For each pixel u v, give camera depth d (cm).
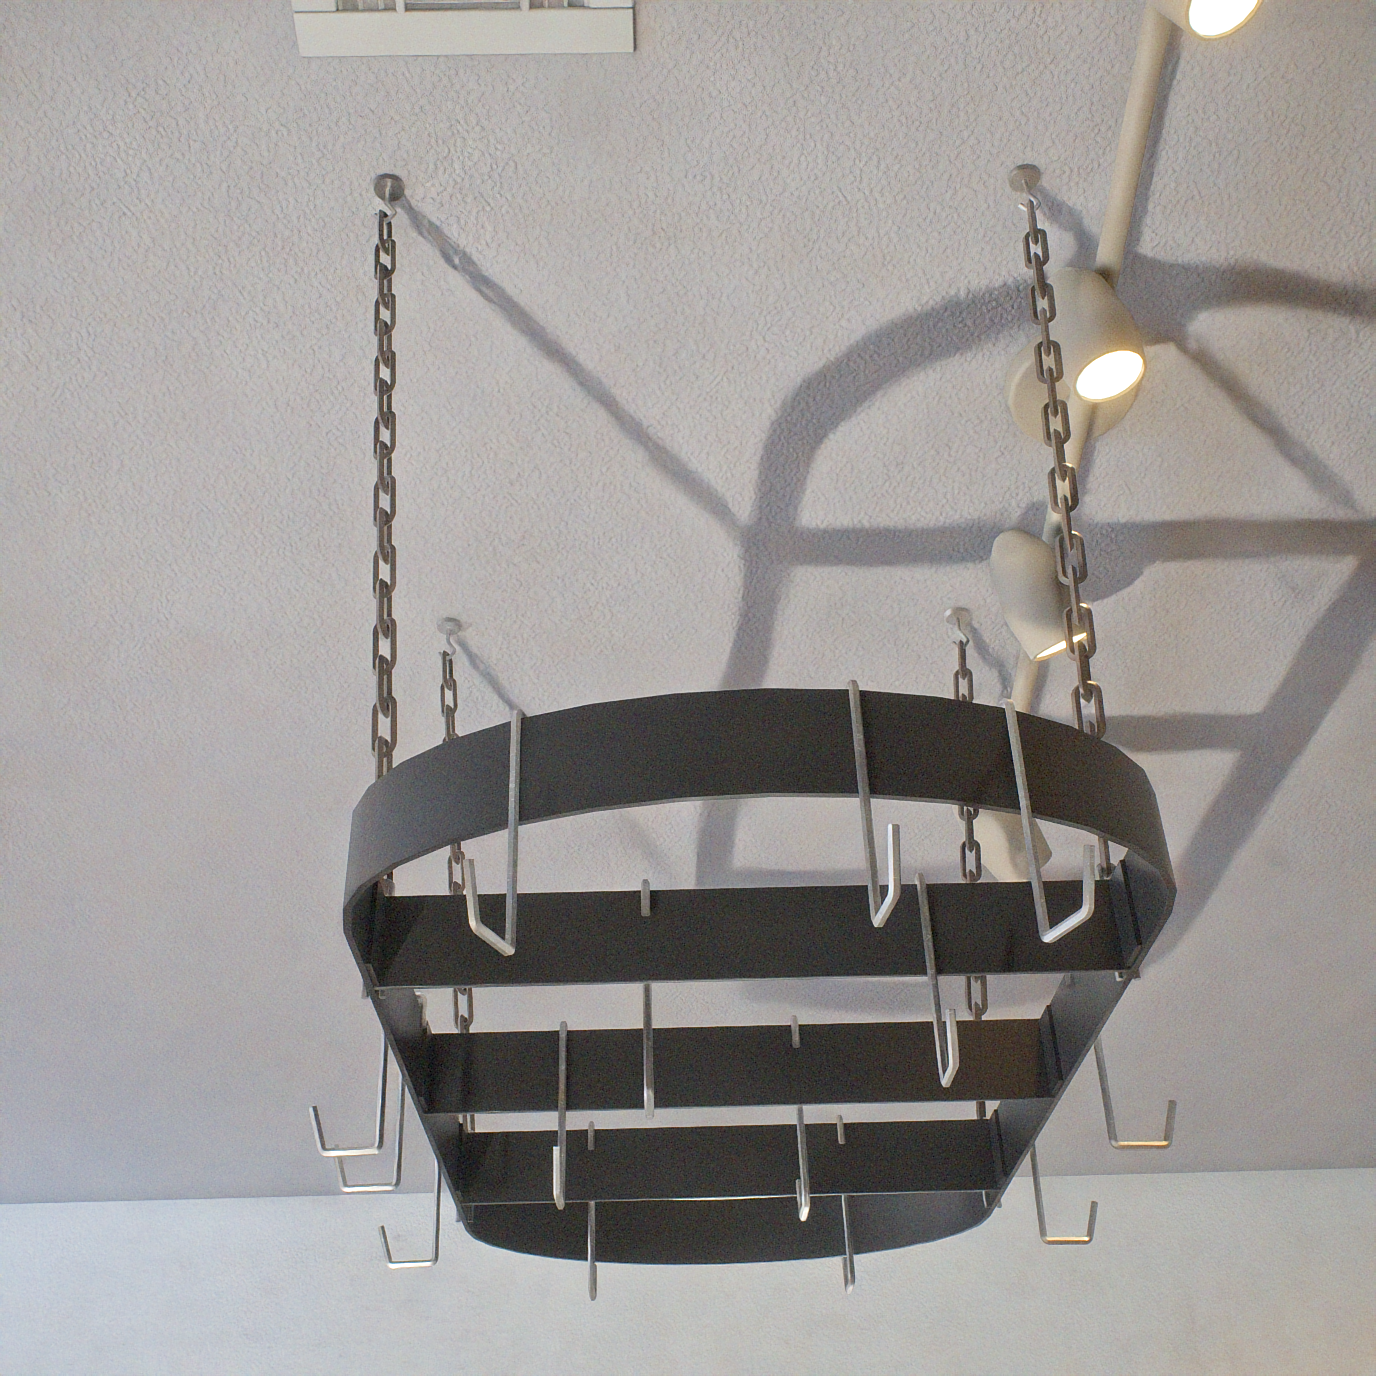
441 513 150.8
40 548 152.4
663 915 90.5
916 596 159.6
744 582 157.7
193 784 175.5
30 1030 206.4
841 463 148.1
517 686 166.6
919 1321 227.6
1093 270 135.1
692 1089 106.6
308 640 161.4
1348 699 171.3
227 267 132.7
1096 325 122.7
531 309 136.2
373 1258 232.2
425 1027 103.3
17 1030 206.3
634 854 185.6
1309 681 169.3
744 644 163.4
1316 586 160.1
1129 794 78.4
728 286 135.2
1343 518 154.2
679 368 140.6
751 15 119.6
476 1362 224.3
